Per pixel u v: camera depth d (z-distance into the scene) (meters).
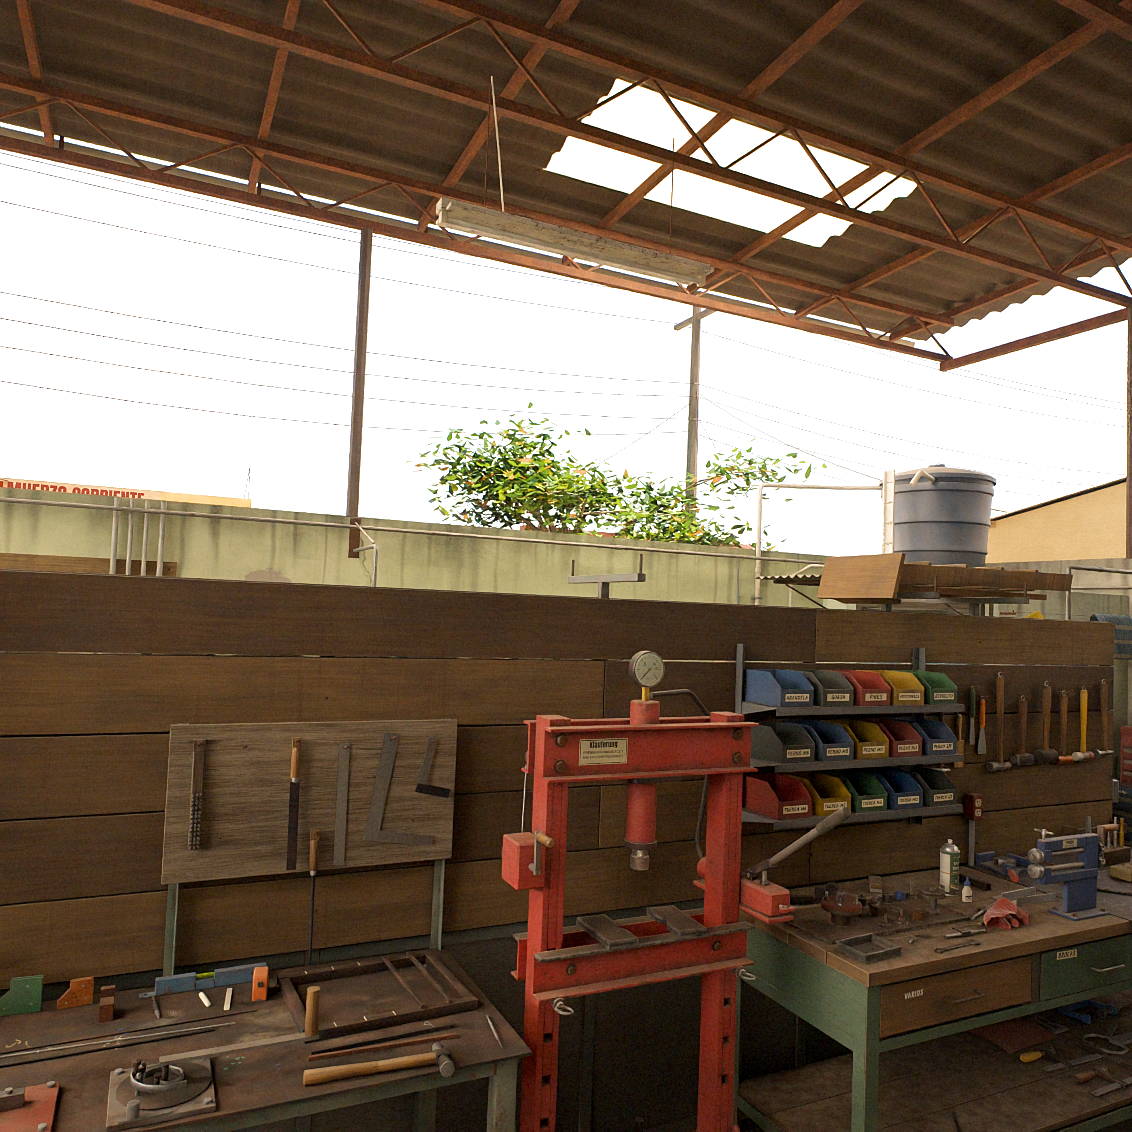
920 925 2.765
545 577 5.479
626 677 2.859
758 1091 2.910
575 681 2.776
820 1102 2.857
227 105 4.590
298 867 2.332
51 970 2.125
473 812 2.614
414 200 5.108
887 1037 3.360
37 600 2.134
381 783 2.432
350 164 4.930
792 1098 2.875
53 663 2.145
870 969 2.426
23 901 2.104
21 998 2.041
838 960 2.505
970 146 4.805
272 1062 1.870
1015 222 5.653
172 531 4.542
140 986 2.225
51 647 2.144
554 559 5.509
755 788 2.971
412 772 2.476
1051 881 2.899
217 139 4.641
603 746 2.376
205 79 4.374
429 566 5.148
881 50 4.078
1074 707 3.861
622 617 2.858
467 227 3.447
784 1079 2.993
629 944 2.344
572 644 2.775
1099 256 5.913
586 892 2.773
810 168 5.085
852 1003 2.485
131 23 3.947
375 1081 1.812
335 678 2.445
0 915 2.082
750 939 2.910
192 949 2.265
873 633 3.344
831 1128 2.712
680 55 4.102
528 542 5.434
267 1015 2.082
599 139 3.938
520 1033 2.692
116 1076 1.769
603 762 2.375
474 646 2.630
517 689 2.688
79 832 2.160
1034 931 2.781
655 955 2.429
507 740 2.669
